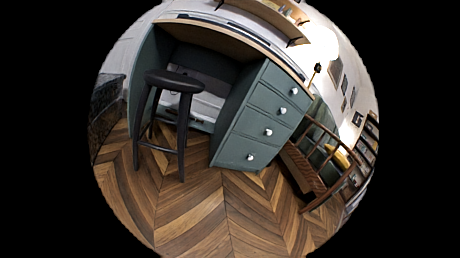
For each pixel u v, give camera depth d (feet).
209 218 1.029
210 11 1.203
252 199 1.661
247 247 0.685
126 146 1.101
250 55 1.326
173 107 2.494
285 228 1.101
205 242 0.633
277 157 3.619
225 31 0.807
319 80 2.696
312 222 1.196
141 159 1.185
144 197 0.744
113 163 0.659
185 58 1.808
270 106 1.480
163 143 1.801
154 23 0.431
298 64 2.330
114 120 1.072
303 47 1.993
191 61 1.885
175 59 1.753
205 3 0.944
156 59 1.214
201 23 0.680
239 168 2.228
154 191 0.936
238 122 1.537
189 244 0.508
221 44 1.278
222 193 1.548
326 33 0.812
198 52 1.798
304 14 0.752
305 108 1.603
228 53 1.711
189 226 0.778
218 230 0.890
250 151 1.899
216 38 1.056
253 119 1.552
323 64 2.306
